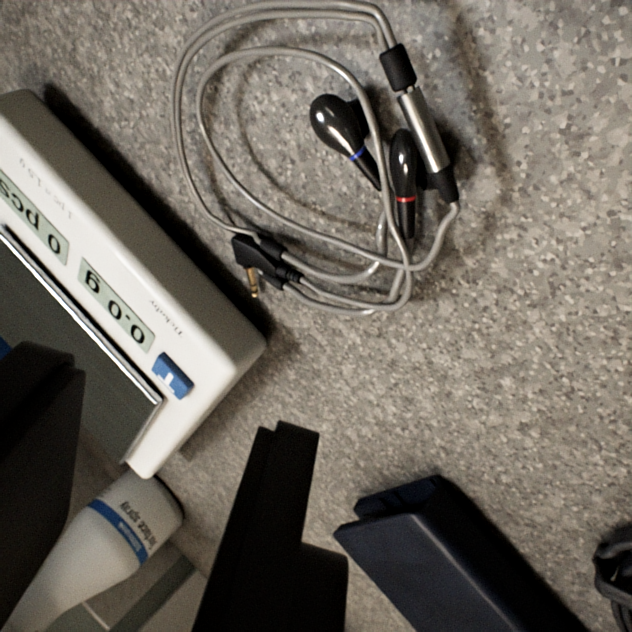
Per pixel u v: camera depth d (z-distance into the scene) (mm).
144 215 266
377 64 168
